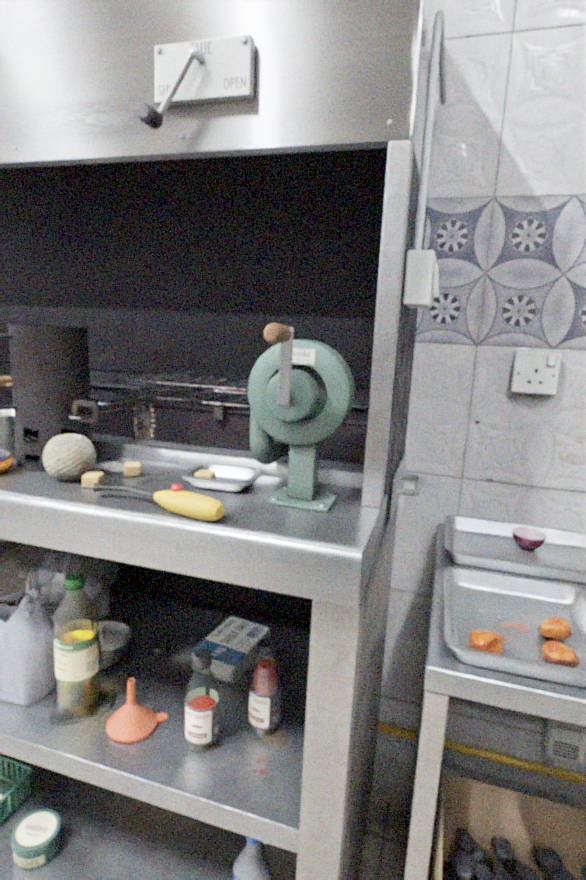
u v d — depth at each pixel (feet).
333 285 3.956
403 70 2.280
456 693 2.227
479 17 3.431
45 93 2.808
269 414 2.604
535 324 3.652
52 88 2.791
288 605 4.492
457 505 4.032
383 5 2.261
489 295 3.706
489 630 2.533
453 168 3.631
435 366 3.899
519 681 2.176
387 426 2.576
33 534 2.638
